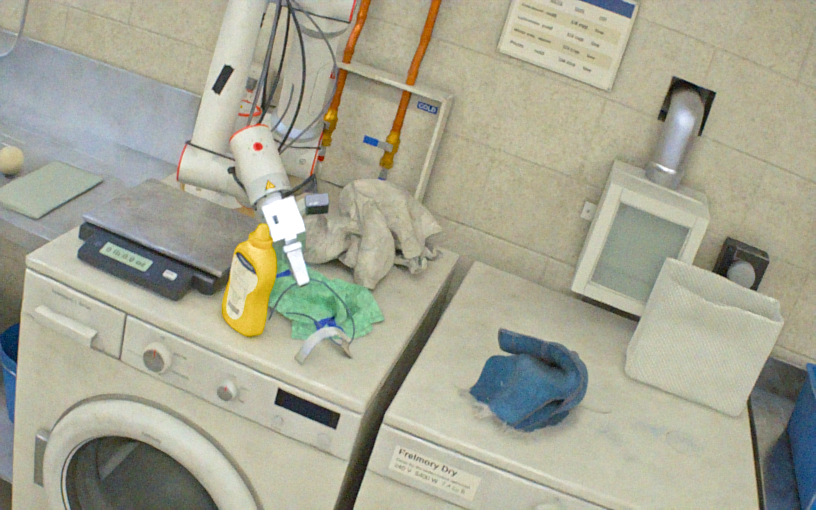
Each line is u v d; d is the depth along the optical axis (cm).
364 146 225.2
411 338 181.0
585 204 214.9
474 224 224.8
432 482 152.1
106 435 164.9
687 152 197.5
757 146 199.9
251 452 161.1
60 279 160.2
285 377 153.4
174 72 233.0
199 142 173.1
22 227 185.3
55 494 173.3
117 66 237.0
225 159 174.5
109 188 215.7
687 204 193.4
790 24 188.8
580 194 215.3
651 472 154.5
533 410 154.0
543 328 194.7
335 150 227.5
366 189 194.7
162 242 169.2
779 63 192.4
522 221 221.2
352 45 212.3
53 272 160.2
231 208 203.0
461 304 194.2
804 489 171.6
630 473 152.6
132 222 172.9
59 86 242.5
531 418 154.8
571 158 213.1
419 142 221.2
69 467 171.9
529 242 222.5
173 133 237.4
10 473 216.3
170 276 162.6
